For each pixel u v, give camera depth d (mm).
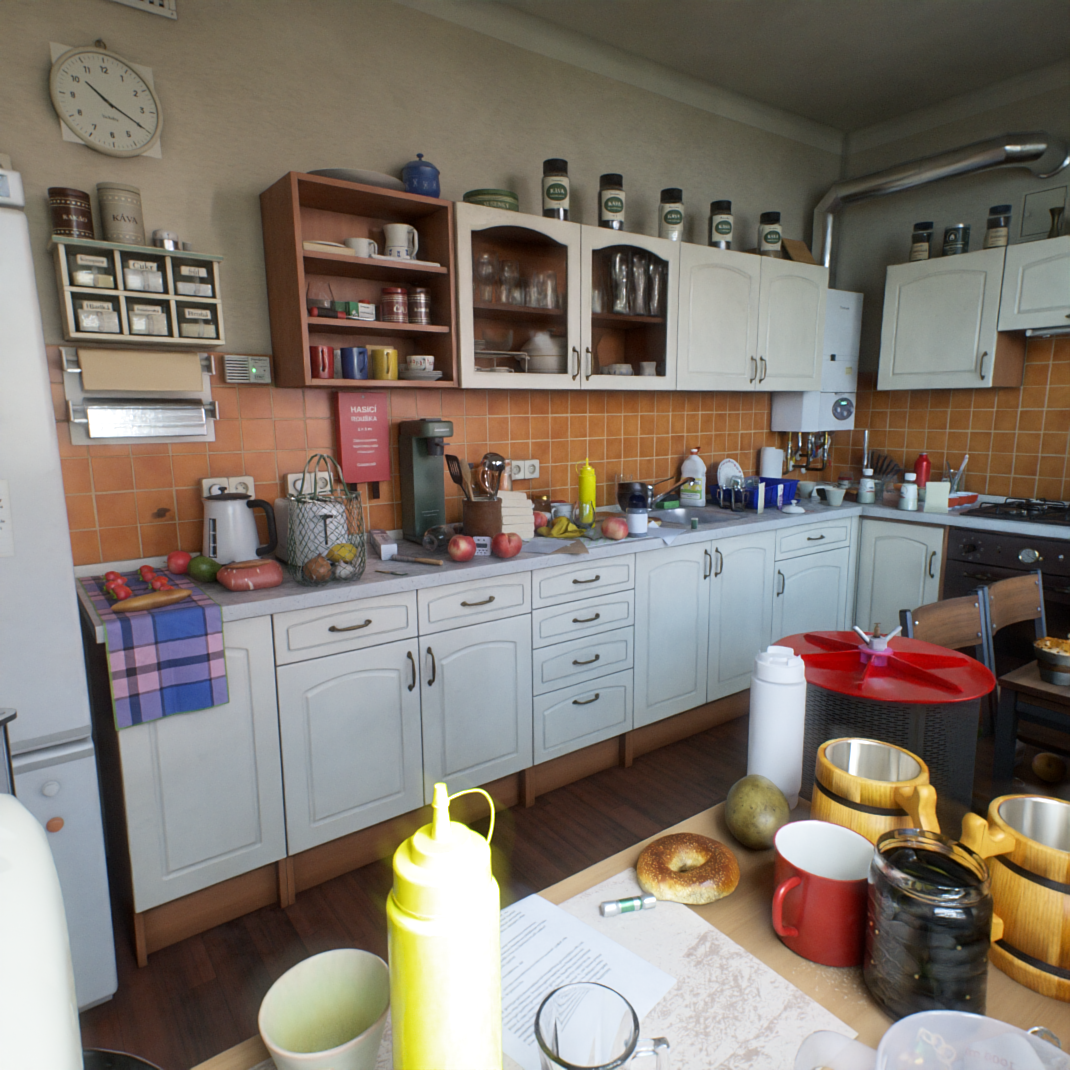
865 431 3852
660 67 3072
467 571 2148
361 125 2387
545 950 670
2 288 1374
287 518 2138
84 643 2118
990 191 3376
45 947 210
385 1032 587
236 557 2078
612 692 2604
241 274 2232
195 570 1940
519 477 2888
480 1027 425
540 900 737
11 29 1860
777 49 2947
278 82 2227
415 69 2469
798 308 3367
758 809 795
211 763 1808
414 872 414
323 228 2341
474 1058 425
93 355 1970
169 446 2173
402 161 2483
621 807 2461
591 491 2797
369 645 2015
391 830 2201
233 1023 1632
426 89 2500
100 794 2198
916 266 3362
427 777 2186
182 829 1789
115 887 2092
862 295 3733
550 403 2977
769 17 2709
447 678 2181
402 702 2101
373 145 2418
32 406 1422
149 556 2180
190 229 2138
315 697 1943
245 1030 1614
